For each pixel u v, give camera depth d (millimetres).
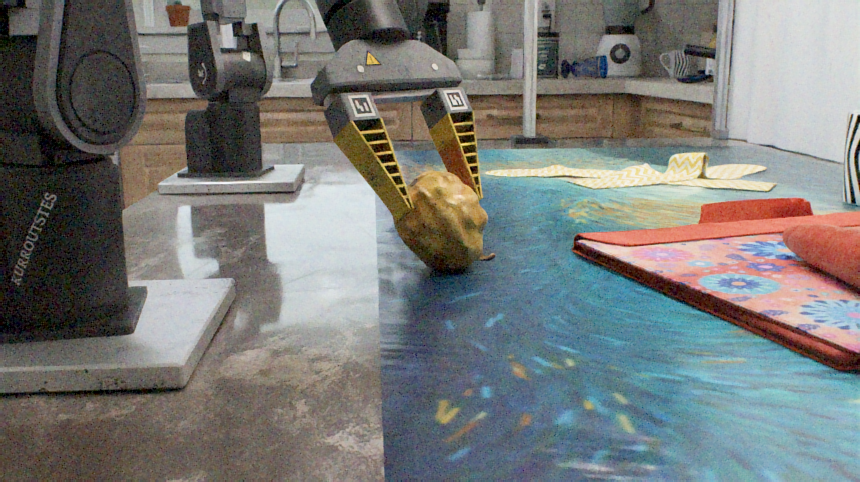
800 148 1340
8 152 427
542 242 702
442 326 485
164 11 3159
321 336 472
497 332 474
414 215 594
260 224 792
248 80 1007
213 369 423
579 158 1277
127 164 2634
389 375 411
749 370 414
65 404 381
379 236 730
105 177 438
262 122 2646
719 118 1574
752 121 1483
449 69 660
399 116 2679
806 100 1320
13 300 434
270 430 353
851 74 1179
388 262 637
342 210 861
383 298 542
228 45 1487
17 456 332
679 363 424
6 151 427
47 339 426
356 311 518
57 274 428
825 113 1250
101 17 413
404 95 638
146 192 2659
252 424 359
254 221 807
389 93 630
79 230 429
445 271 609
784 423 354
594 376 407
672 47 3306
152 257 663
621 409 369
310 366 426
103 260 442
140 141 2623
